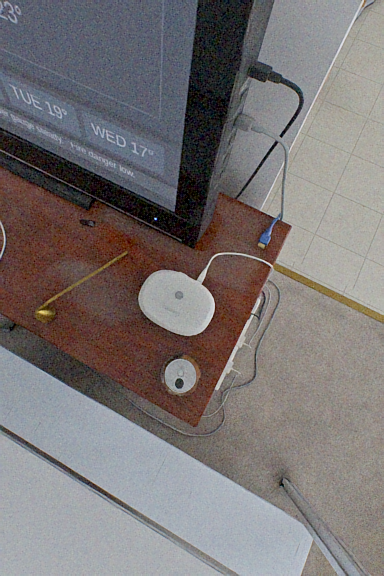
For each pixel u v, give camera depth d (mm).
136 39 327
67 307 589
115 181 548
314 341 1157
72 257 616
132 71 359
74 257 616
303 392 1109
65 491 319
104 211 643
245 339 1160
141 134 430
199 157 407
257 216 638
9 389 898
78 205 643
